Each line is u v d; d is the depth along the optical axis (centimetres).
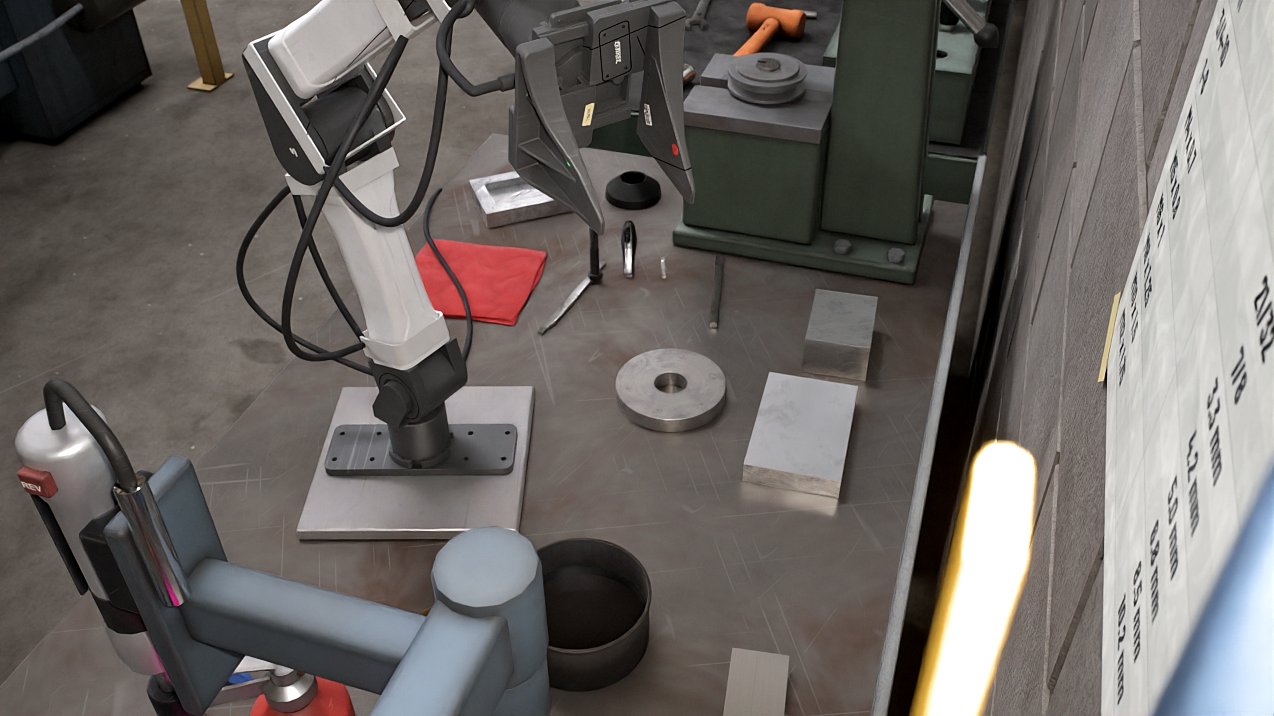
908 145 140.9
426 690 48.3
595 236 144.1
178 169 351.3
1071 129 115.0
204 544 63.0
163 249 316.2
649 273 150.0
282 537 114.6
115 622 64.3
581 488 119.3
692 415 125.2
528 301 145.5
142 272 307.5
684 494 118.5
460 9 75.7
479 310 142.9
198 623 62.1
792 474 117.3
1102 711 43.4
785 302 144.5
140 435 256.7
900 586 98.4
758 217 149.6
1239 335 34.5
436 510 115.0
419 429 115.4
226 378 272.0
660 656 102.7
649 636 104.4
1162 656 36.1
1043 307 106.8
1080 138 103.0
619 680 100.4
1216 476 33.9
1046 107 168.0
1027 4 440.4
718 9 209.0
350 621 59.5
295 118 93.9
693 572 110.3
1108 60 91.9
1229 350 35.3
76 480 57.1
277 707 85.7
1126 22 84.2
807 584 108.9
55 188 343.3
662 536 114.0
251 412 129.5
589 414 128.4
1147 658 38.0
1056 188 118.9
